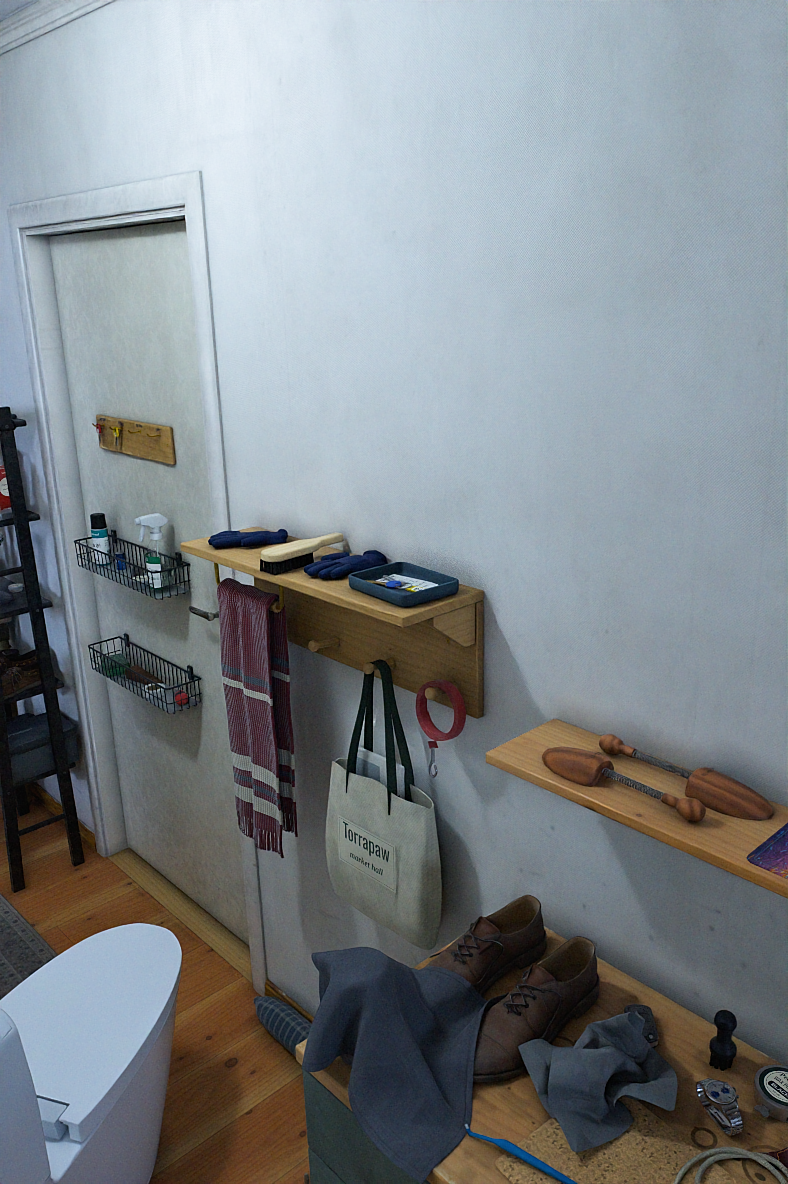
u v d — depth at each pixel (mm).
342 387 1770
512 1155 1230
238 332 1973
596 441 1382
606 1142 1245
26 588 2862
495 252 1438
